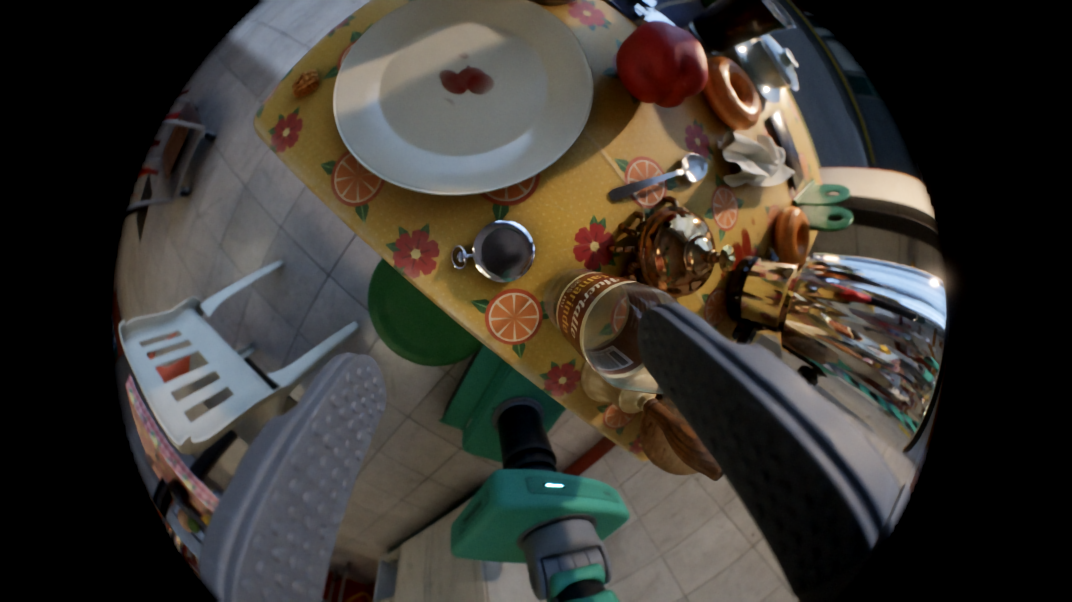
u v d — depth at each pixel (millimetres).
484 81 150
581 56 143
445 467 1196
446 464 1190
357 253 809
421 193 178
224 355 363
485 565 789
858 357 94
